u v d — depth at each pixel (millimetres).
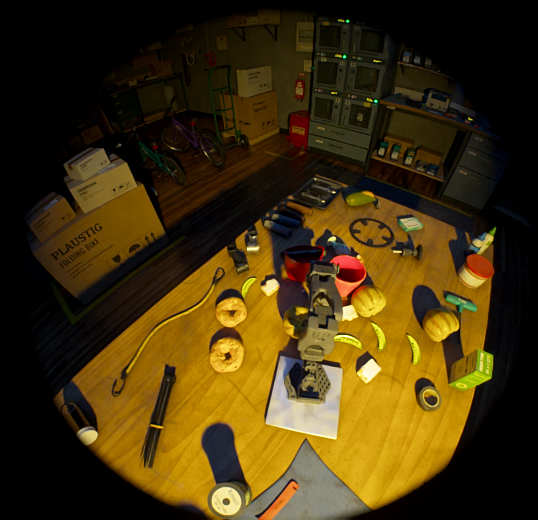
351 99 2525
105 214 1522
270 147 3496
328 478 418
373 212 992
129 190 1597
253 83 3037
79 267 1520
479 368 445
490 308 1614
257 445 464
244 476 424
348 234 899
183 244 2102
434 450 435
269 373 567
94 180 1375
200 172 3001
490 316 1568
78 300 1701
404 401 513
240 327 649
